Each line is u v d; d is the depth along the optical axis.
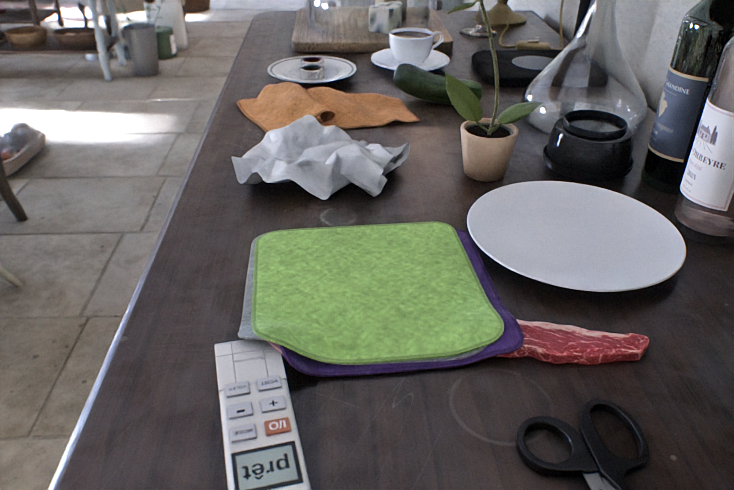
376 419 0.462
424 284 0.591
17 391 1.776
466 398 0.481
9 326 2.014
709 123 0.622
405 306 0.563
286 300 0.568
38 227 2.533
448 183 0.787
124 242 2.444
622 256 0.635
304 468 0.403
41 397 1.758
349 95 0.999
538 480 0.419
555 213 0.709
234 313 0.565
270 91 1.012
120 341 0.532
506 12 1.491
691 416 0.468
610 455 0.427
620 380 0.498
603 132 0.758
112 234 2.493
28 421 1.685
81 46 4.050
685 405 0.477
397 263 0.621
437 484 0.416
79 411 1.716
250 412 0.438
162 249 0.653
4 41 4.084
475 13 1.591
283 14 1.560
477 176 0.788
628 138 0.769
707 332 0.549
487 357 0.506
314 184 0.749
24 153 2.953
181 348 0.525
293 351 0.503
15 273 2.262
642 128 0.948
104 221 2.578
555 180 0.797
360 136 0.911
